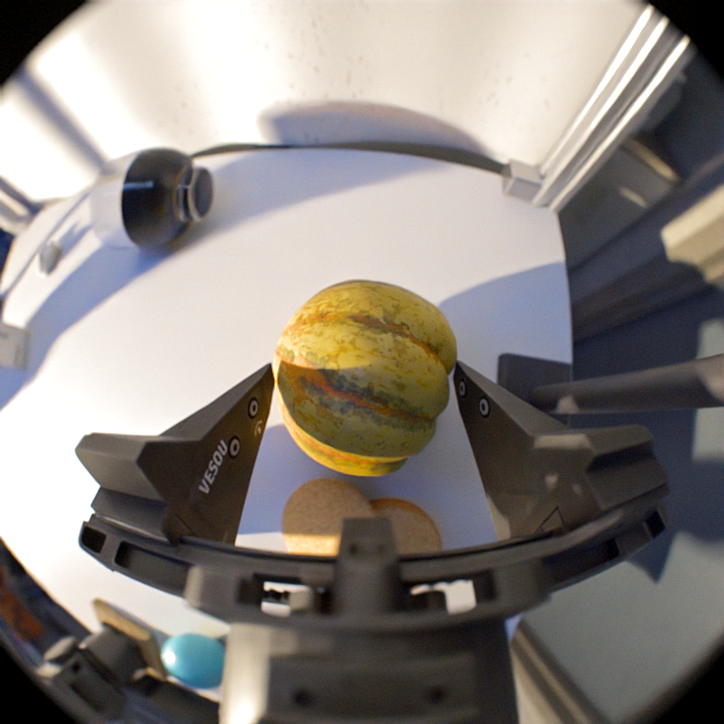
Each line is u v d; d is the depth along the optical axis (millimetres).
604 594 386
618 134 103
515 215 215
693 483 267
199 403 191
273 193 215
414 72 143
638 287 407
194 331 198
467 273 206
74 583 156
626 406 94
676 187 239
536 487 69
